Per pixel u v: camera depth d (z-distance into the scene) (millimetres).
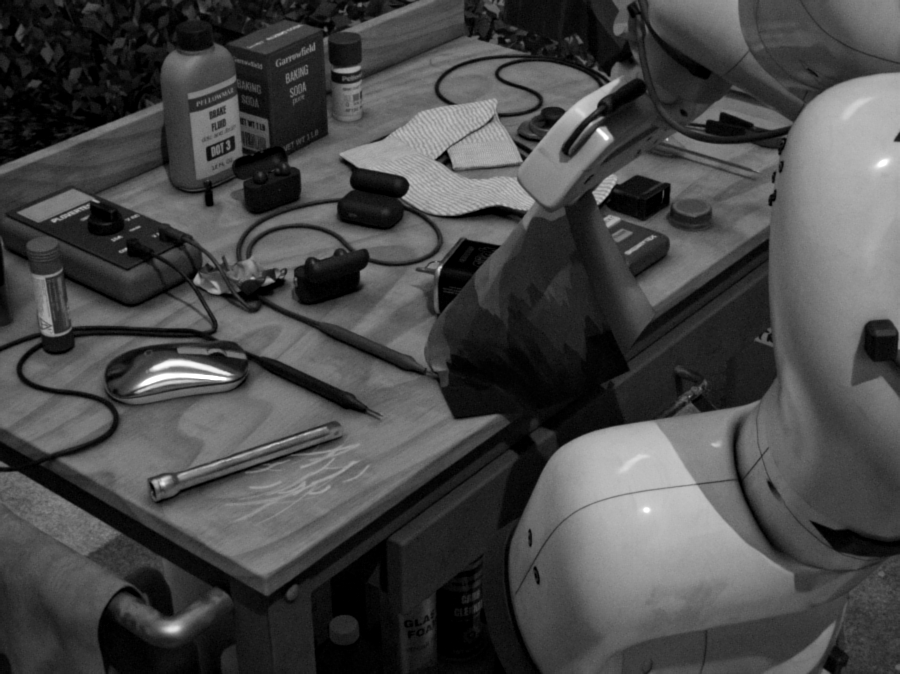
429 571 1199
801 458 593
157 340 1290
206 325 1311
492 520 1249
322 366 1254
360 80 1668
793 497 616
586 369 1103
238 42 1559
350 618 1703
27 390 1226
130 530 1153
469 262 1307
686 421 679
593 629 663
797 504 617
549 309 1114
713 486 648
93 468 1135
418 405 1205
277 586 1043
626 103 968
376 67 1799
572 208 1113
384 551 1195
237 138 1541
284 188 1493
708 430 669
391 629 1763
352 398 1196
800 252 530
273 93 1558
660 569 640
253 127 1586
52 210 1411
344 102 1670
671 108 1020
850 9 605
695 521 642
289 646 1098
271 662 1093
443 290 1301
